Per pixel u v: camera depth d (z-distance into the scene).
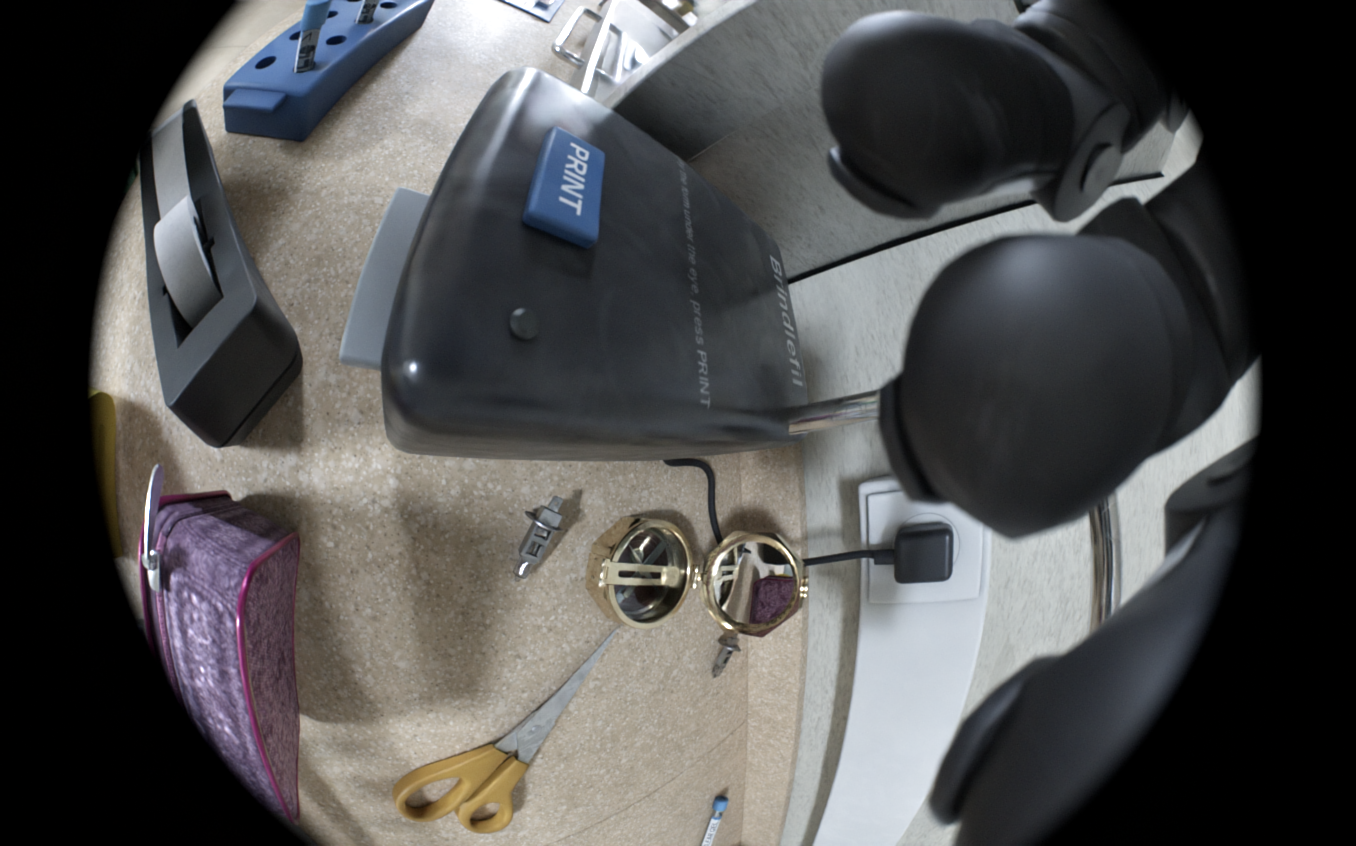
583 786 0.118
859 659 0.182
